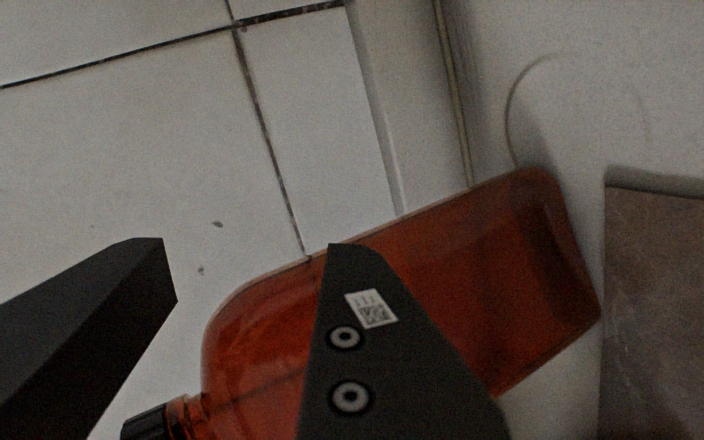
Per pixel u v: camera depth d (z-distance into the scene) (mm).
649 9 113
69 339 74
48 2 147
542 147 175
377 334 77
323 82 203
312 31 194
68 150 162
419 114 211
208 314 207
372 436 56
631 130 132
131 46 163
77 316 79
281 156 203
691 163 118
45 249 167
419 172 219
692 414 145
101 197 173
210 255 200
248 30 182
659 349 149
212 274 203
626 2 118
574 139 157
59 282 92
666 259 134
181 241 193
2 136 151
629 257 148
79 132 163
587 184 159
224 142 190
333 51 201
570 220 175
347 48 203
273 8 184
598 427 197
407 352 72
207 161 189
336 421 58
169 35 169
